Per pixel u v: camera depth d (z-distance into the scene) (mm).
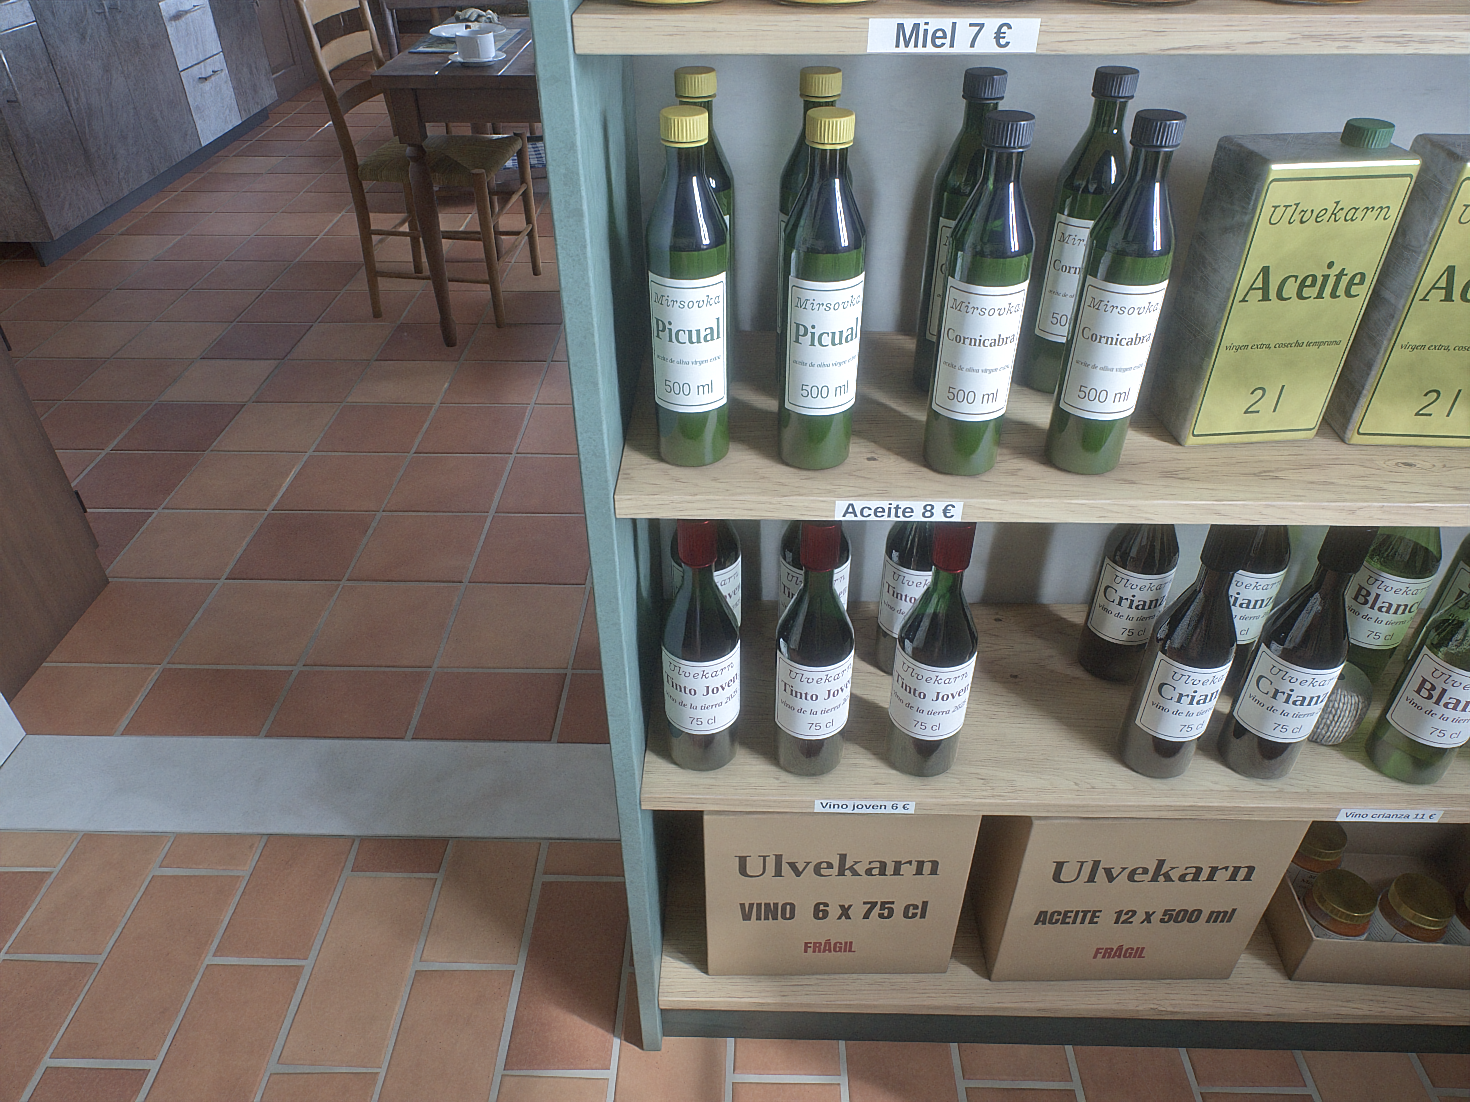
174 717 1797
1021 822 1117
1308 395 836
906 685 972
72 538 1986
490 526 2263
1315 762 1050
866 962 1255
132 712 1811
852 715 1106
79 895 1507
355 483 2404
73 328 3110
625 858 1074
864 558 1224
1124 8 608
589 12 604
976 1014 1250
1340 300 787
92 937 1451
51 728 1776
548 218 3896
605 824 1606
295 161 4514
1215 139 928
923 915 1197
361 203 2943
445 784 1673
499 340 3030
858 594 1257
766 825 1094
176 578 2118
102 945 1441
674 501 805
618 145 813
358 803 1642
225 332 3088
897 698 994
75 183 3557
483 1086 1282
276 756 1723
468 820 1614
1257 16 591
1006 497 799
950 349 764
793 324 760
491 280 3008
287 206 4022
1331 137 764
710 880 1151
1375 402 833
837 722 997
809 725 987
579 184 654
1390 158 725
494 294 3033
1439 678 952
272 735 1762
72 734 1765
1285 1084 1281
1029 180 953
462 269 3483
